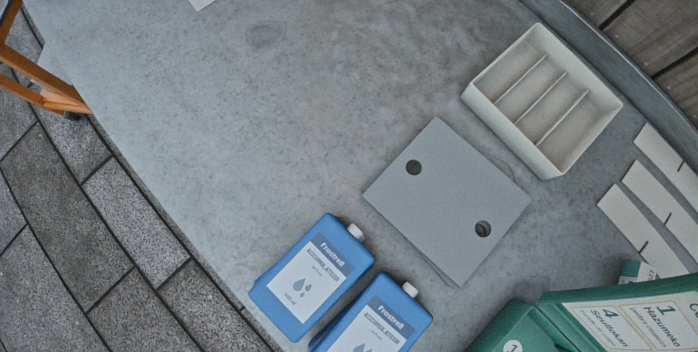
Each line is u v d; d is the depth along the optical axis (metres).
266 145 0.564
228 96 0.582
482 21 0.612
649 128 0.566
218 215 0.540
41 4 0.632
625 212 0.535
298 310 0.450
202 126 0.571
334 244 0.468
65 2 0.630
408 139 0.565
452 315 0.508
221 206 0.543
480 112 0.557
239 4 0.621
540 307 0.443
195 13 0.618
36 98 1.160
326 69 0.592
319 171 0.554
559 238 0.531
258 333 1.230
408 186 0.529
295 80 0.588
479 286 0.517
